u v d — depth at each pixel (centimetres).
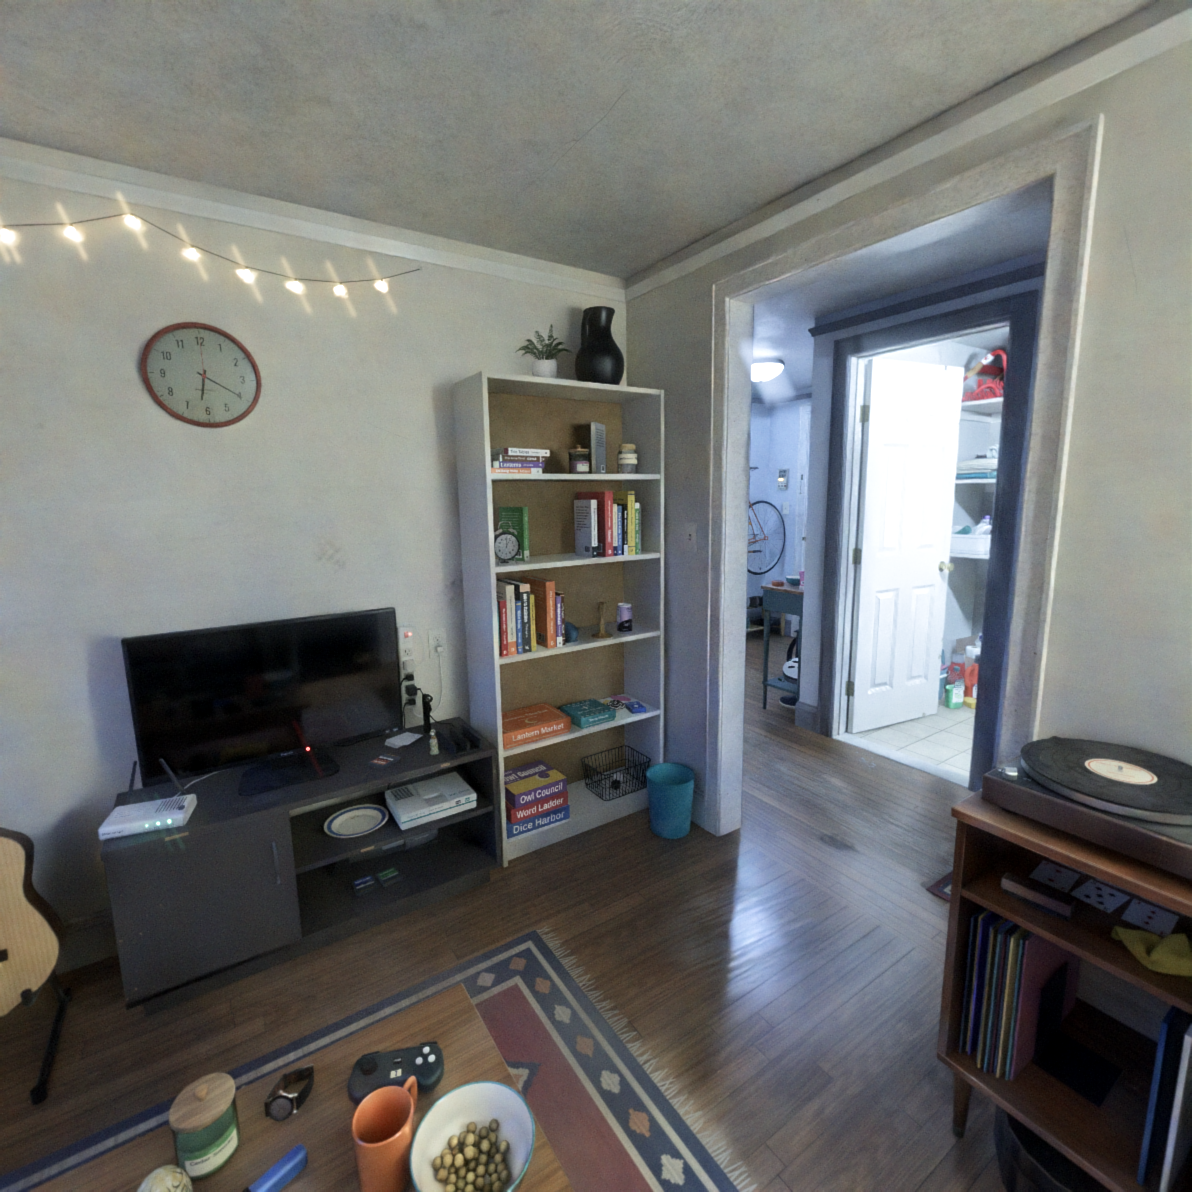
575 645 228.3
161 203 166.3
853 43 122.2
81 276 159.9
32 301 155.3
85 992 168.1
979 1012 123.7
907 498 327.5
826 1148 125.1
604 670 269.2
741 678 234.7
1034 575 138.0
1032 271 232.4
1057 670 137.2
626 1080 139.8
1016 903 113.0
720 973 171.1
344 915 184.8
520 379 201.6
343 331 196.5
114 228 162.4
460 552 228.3
